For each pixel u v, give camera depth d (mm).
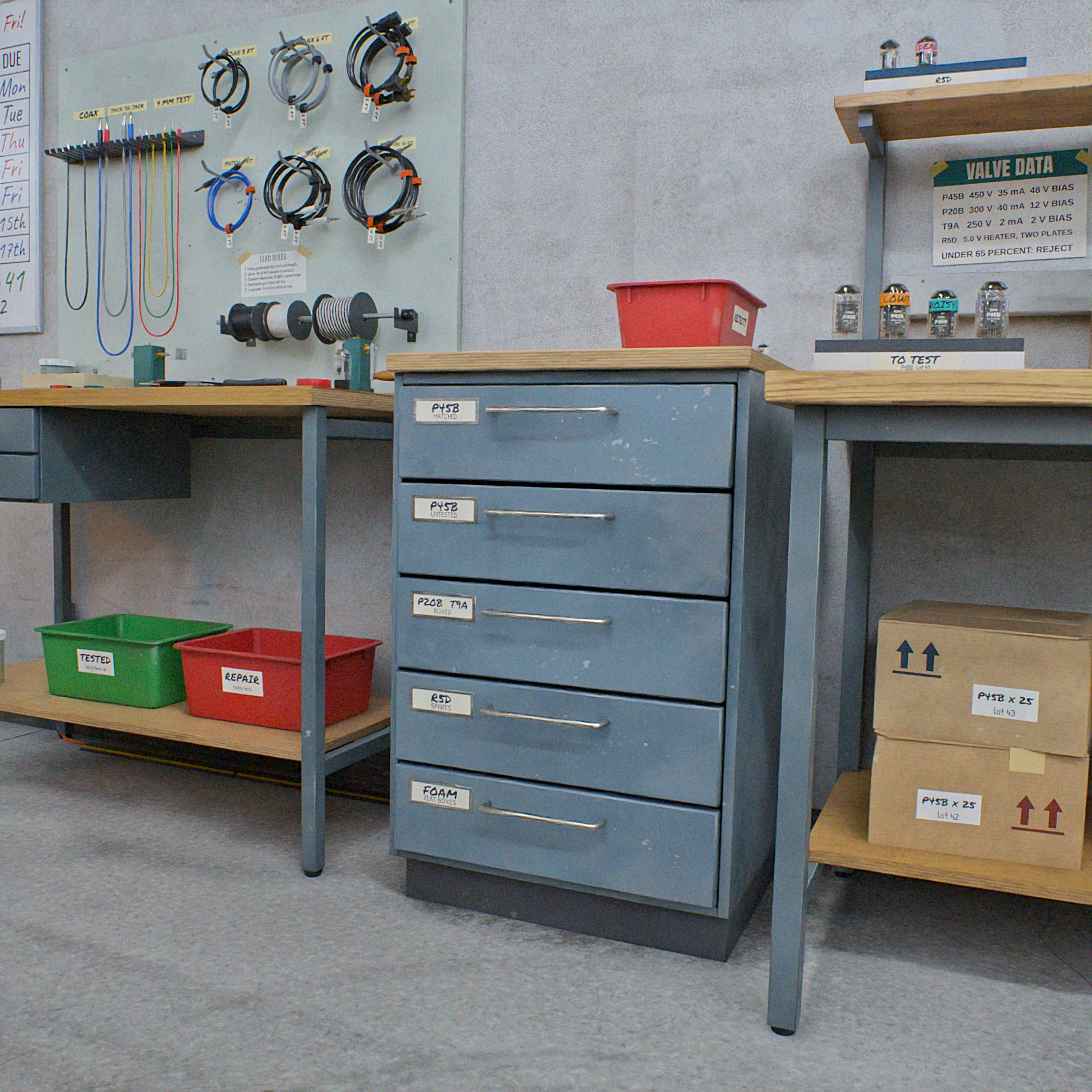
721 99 2071
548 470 1640
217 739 2006
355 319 2274
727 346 1676
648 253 2149
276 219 2470
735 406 1665
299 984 1540
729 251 2085
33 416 2105
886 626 1598
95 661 2249
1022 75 1656
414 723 1764
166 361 2625
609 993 1538
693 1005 1508
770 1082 1319
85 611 2820
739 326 1725
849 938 1733
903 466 1983
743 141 2059
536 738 1678
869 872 2020
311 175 2420
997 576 1931
